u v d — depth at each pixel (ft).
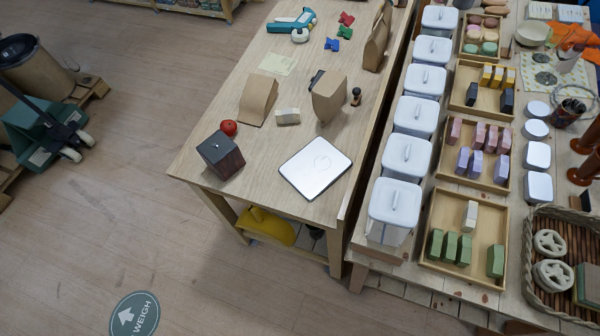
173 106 8.183
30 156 7.020
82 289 5.934
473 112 3.980
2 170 7.133
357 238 2.946
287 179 3.388
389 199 2.480
